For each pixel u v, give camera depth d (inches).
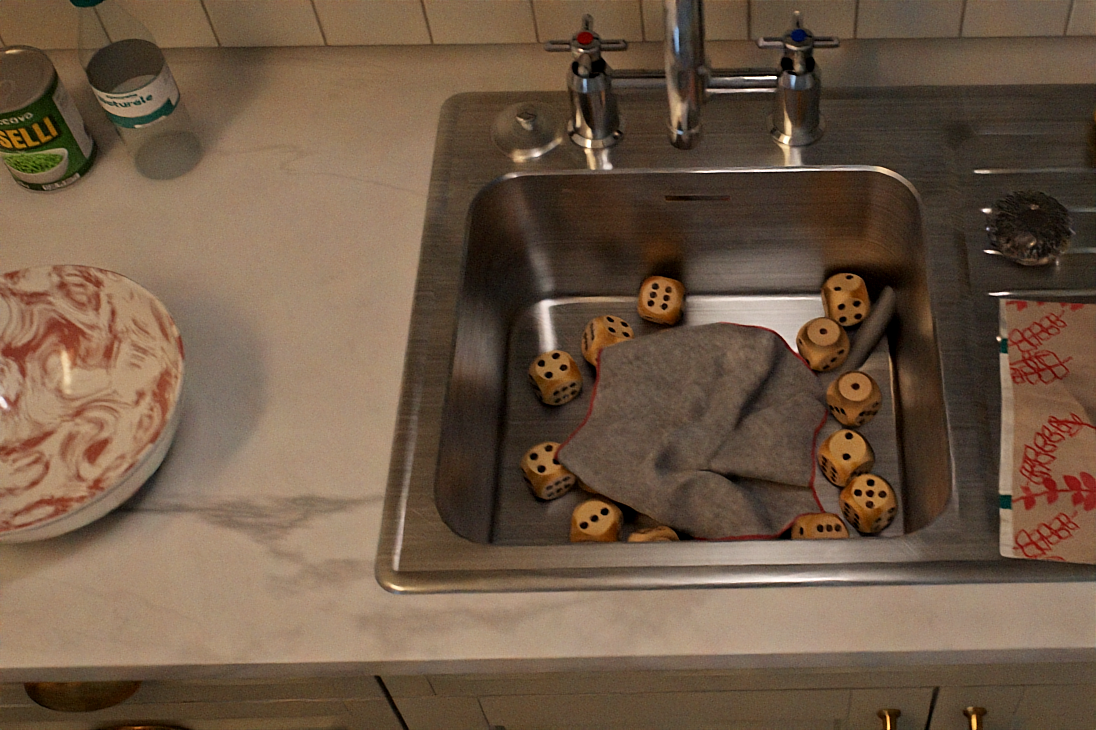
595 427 52.87
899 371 55.24
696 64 40.36
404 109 54.30
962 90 54.70
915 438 51.48
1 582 43.40
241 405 46.93
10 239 50.77
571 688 48.17
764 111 54.16
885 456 53.74
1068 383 47.18
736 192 53.47
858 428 54.42
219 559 43.84
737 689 48.55
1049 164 53.04
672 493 50.19
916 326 51.83
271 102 54.49
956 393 47.14
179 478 45.41
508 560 43.74
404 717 49.96
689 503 50.73
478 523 50.05
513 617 42.80
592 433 52.48
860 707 50.10
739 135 53.48
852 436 52.41
